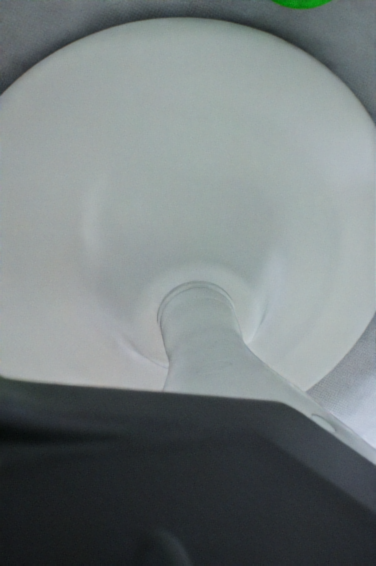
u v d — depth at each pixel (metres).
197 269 0.150
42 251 0.162
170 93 0.157
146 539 0.058
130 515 0.059
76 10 0.158
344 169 0.165
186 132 0.157
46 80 0.156
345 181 0.166
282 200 0.162
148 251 0.154
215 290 0.150
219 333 0.138
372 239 0.172
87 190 0.158
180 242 0.153
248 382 0.120
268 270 0.160
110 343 0.167
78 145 0.157
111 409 0.063
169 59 0.155
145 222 0.155
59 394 0.060
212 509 0.065
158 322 0.151
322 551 0.070
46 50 0.160
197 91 0.157
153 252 0.153
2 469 0.054
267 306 0.161
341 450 0.088
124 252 0.156
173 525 0.061
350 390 0.193
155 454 0.066
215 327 0.140
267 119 0.160
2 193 0.161
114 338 0.164
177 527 0.061
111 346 0.167
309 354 0.179
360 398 0.194
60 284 0.163
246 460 0.073
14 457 0.055
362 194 0.168
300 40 0.164
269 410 0.083
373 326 0.188
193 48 0.156
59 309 0.166
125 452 0.063
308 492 0.076
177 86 0.156
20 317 0.169
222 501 0.067
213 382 0.122
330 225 0.167
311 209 0.164
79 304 0.164
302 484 0.076
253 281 0.155
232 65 0.157
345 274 0.173
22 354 0.173
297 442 0.082
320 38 0.164
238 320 0.154
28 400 0.056
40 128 0.157
